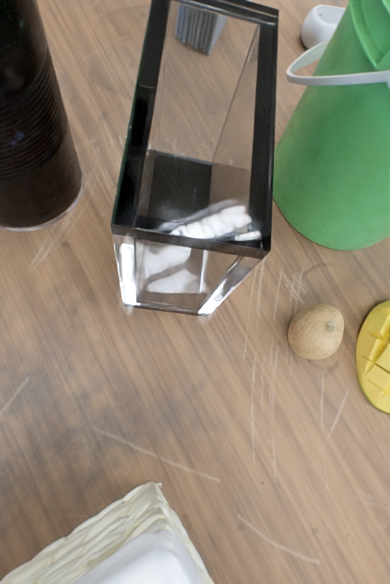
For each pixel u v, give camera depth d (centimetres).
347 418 29.6
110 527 20.0
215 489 26.1
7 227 27.5
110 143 31.9
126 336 27.7
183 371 27.8
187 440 26.6
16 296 26.8
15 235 28.0
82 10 35.2
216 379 28.2
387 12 16.2
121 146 32.0
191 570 12.8
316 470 27.9
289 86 38.1
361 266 33.9
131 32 35.7
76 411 25.5
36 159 21.6
